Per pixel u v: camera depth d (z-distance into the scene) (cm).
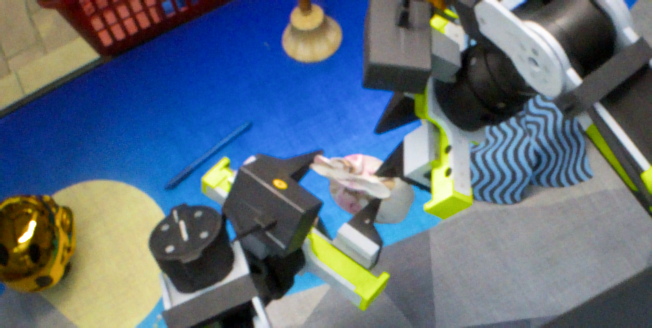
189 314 69.2
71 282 114.9
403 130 122.1
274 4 128.4
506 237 117.5
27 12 217.9
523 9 67.4
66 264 110.2
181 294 72.4
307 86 124.1
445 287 115.3
